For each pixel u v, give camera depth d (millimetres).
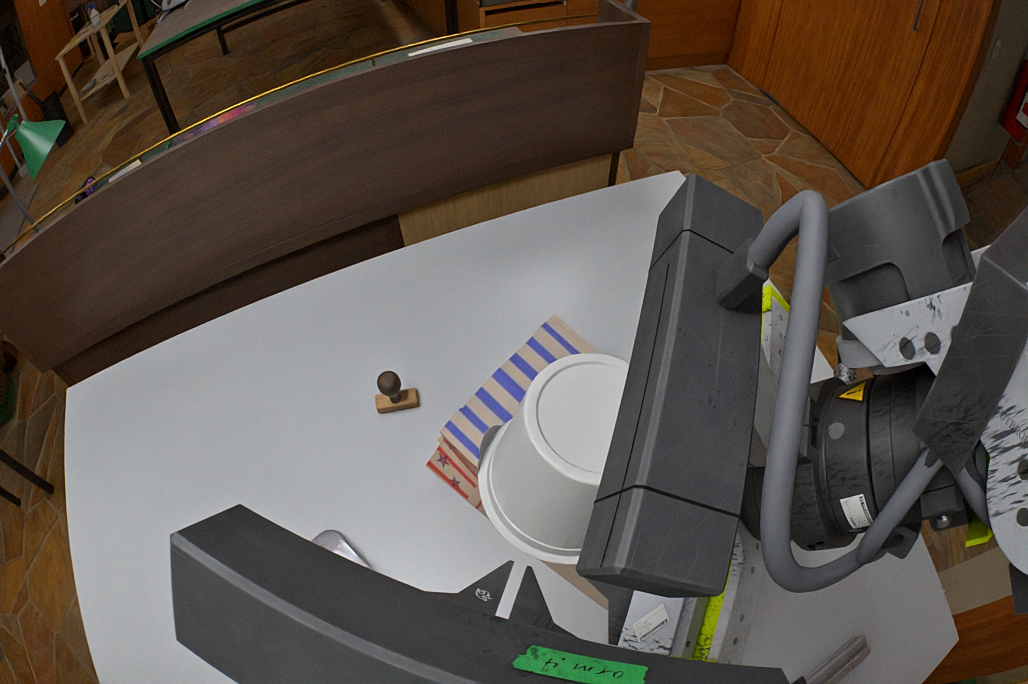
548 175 877
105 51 3301
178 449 578
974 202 2072
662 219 174
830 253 136
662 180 837
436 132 704
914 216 108
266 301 708
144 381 633
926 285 108
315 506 549
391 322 685
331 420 609
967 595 580
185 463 568
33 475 1098
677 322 131
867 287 124
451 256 745
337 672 68
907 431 123
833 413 153
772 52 2179
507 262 738
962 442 82
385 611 79
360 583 86
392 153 701
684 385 123
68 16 3129
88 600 434
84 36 2097
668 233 161
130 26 4022
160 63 3092
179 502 538
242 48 2920
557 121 774
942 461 90
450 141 727
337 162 671
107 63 2856
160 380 634
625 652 84
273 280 800
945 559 1081
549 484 214
